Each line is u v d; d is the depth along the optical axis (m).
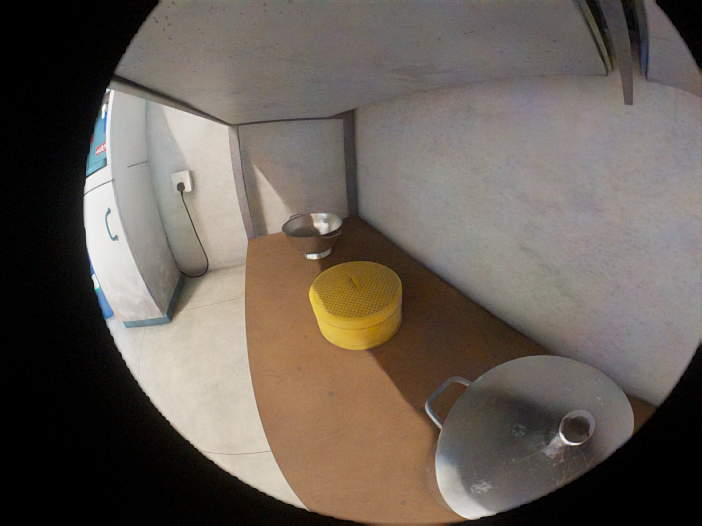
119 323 0.239
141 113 0.365
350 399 0.273
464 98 0.440
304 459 0.151
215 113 0.341
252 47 0.114
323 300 0.385
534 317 0.384
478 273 0.504
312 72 0.211
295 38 0.118
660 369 0.130
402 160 0.684
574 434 0.070
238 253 0.844
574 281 0.309
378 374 0.327
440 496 0.078
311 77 0.231
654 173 0.180
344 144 0.959
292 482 0.100
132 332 0.268
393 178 0.748
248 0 0.058
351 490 0.113
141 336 0.289
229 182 0.753
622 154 0.218
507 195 0.406
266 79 0.205
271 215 0.906
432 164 0.572
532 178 0.355
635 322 0.205
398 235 0.793
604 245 0.260
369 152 0.866
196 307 0.542
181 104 0.188
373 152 0.837
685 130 0.120
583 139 0.265
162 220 0.580
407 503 0.097
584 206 0.284
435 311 0.490
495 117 0.390
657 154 0.171
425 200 0.626
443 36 0.131
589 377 0.137
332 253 0.733
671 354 0.120
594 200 0.268
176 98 0.161
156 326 0.374
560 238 0.326
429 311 0.490
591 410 0.095
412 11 0.097
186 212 0.653
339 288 0.419
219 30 0.074
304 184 0.965
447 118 0.495
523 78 0.320
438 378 0.320
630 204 0.219
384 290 0.424
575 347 0.302
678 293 0.142
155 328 0.364
